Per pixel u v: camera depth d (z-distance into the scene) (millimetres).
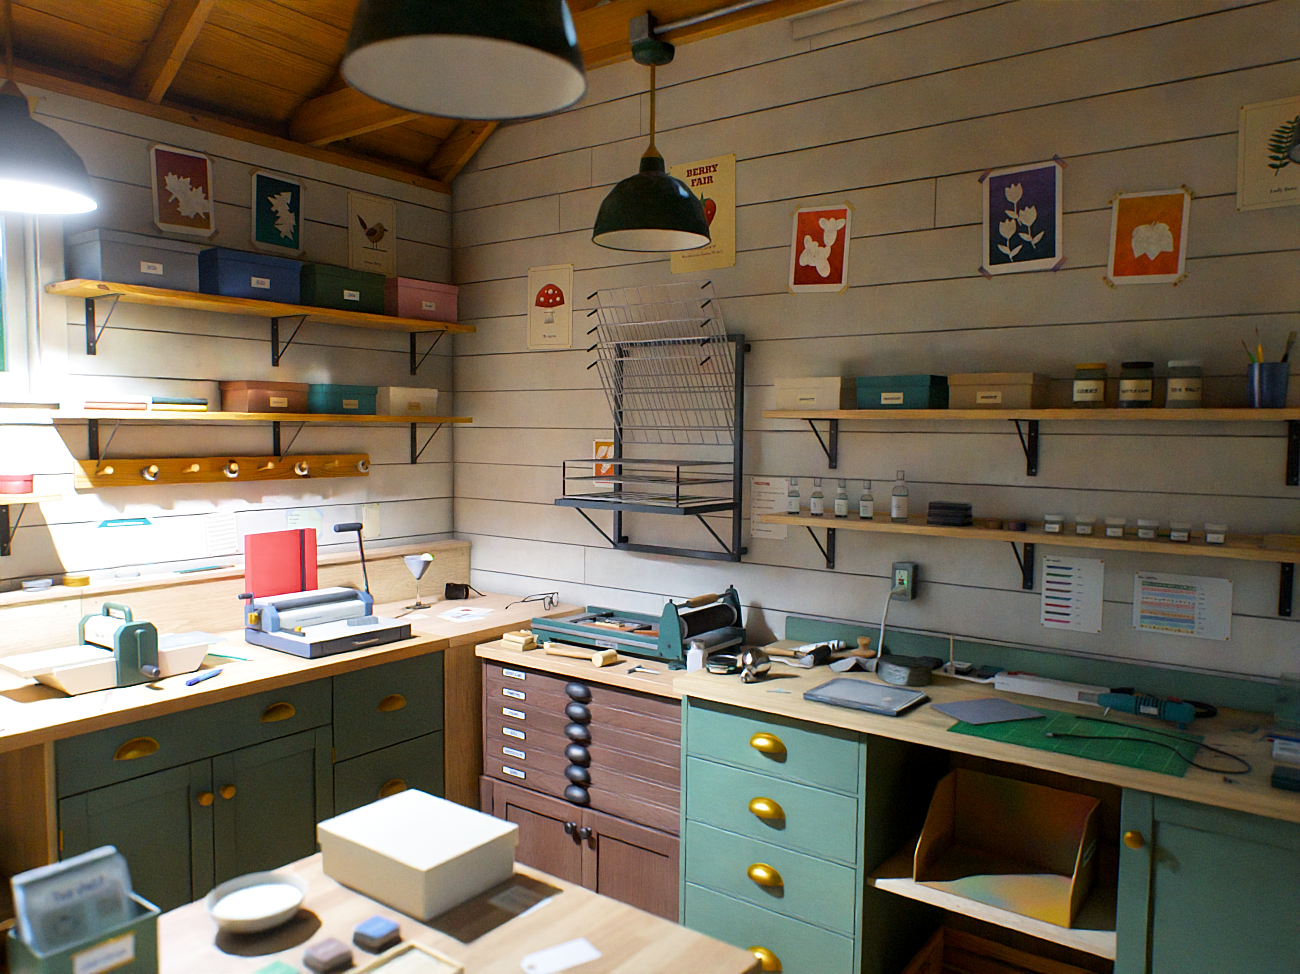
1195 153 2281
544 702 2905
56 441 2694
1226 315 2266
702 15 2281
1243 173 2224
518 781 2991
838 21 2784
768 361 2991
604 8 2477
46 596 2593
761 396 3012
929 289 2678
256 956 1214
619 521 3308
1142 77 2339
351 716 2721
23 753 2170
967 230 2607
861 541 2836
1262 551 2054
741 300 3037
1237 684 2267
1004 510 2587
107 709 2183
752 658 2494
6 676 2457
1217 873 1807
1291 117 2165
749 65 2978
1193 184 2287
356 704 2733
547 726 2902
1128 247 2374
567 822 2857
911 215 2697
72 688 2274
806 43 2861
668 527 3250
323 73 3191
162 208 2894
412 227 3648
